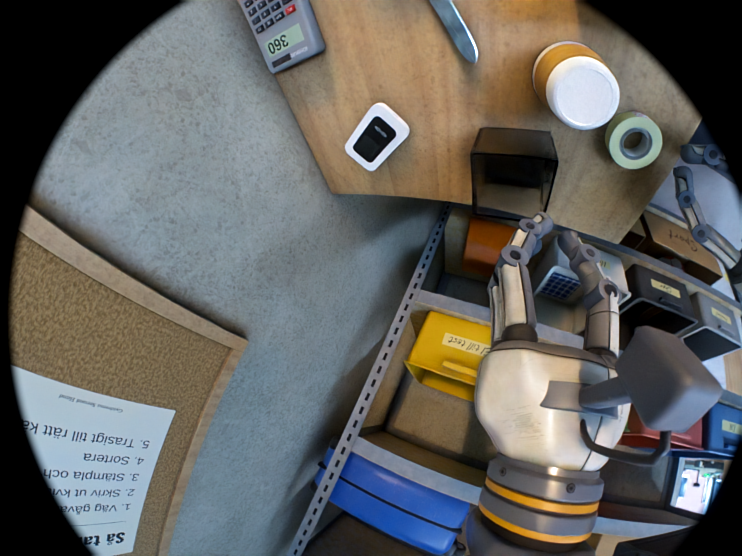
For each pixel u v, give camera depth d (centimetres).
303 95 20.7
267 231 29.2
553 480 5.9
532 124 15.5
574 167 16.9
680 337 44.4
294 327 41.1
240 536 34.7
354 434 49.4
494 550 5.4
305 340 45.3
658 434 29.9
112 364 13.1
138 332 15.5
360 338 70.1
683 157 6.9
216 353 25.5
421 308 64.4
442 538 38.1
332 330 54.0
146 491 15.7
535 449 7.0
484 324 56.4
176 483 20.1
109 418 12.6
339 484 49.0
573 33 6.2
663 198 53.2
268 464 41.9
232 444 31.6
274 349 37.5
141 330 15.8
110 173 9.4
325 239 41.8
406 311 60.7
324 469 51.5
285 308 37.6
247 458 35.5
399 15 10.1
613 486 52.6
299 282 39.0
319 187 35.4
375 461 45.8
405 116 20.6
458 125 19.3
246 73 15.5
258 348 34.0
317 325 47.8
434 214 108.0
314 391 53.5
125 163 10.2
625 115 9.0
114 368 13.3
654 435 30.2
